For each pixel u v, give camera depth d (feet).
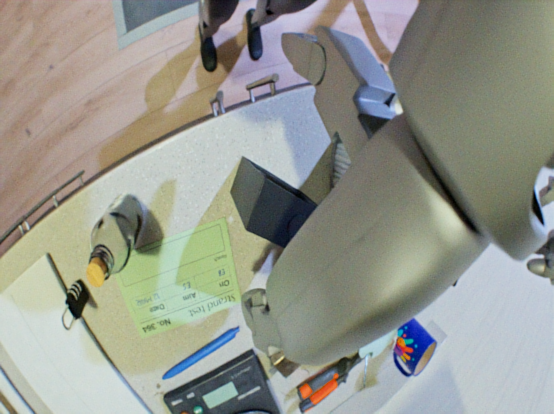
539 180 2.945
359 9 3.574
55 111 2.210
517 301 1.642
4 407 0.497
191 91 3.079
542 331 1.239
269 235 0.599
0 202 1.961
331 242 0.196
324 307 0.199
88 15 2.016
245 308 0.487
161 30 2.604
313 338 0.216
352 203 0.185
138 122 2.893
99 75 2.410
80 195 0.591
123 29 2.350
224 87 3.250
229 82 3.253
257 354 1.111
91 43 2.191
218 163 0.765
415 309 0.166
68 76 2.165
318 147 0.891
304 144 0.865
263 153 0.815
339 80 0.256
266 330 0.360
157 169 0.687
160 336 0.871
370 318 0.171
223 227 0.838
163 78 2.851
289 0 1.659
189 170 0.732
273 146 0.821
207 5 1.325
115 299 0.746
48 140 2.269
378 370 1.745
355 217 0.181
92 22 2.087
